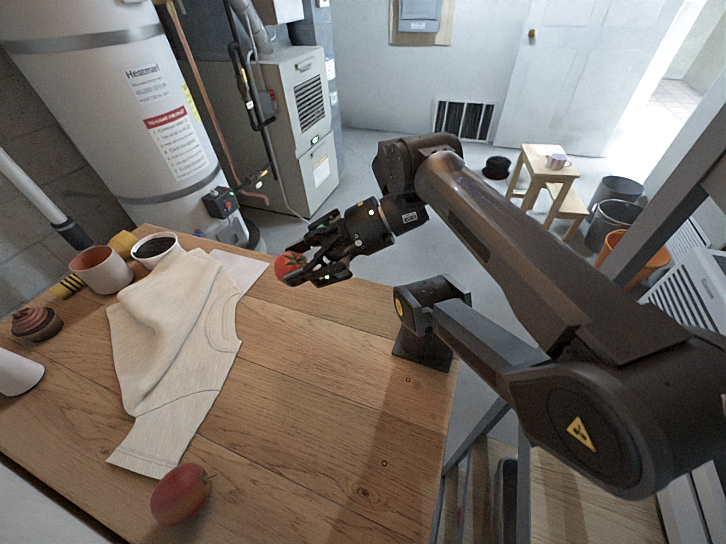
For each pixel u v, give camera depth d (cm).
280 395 46.2
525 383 17.6
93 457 40.9
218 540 34.3
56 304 61.4
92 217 153.6
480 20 251.7
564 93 254.5
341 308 57.9
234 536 34.5
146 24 104.7
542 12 225.3
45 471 39.9
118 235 68.0
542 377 16.3
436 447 40.3
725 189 18.1
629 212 182.0
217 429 43.0
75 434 43.1
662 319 14.9
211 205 144.9
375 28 282.5
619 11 210.5
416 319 36.4
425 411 43.7
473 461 69.0
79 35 91.8
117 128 110.7
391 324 54.8
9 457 41.3
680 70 453.2
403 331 47.1
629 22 212.4
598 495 34.4
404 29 267.1
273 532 34.7
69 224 116.5
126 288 60.6
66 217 117.0
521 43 242.1
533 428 17.9
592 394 13.1
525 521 33.9
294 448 40.9
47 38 89.8
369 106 335.9
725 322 85.4
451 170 27.1
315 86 203.8
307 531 34.6
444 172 27.1
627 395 12.4
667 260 146.8
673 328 14.5
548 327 17.1
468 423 120.3
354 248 39.0
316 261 40.0
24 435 43.2
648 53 219.9
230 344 52.3
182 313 54.2
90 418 44.7
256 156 200.2
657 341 14.1
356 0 272.5
